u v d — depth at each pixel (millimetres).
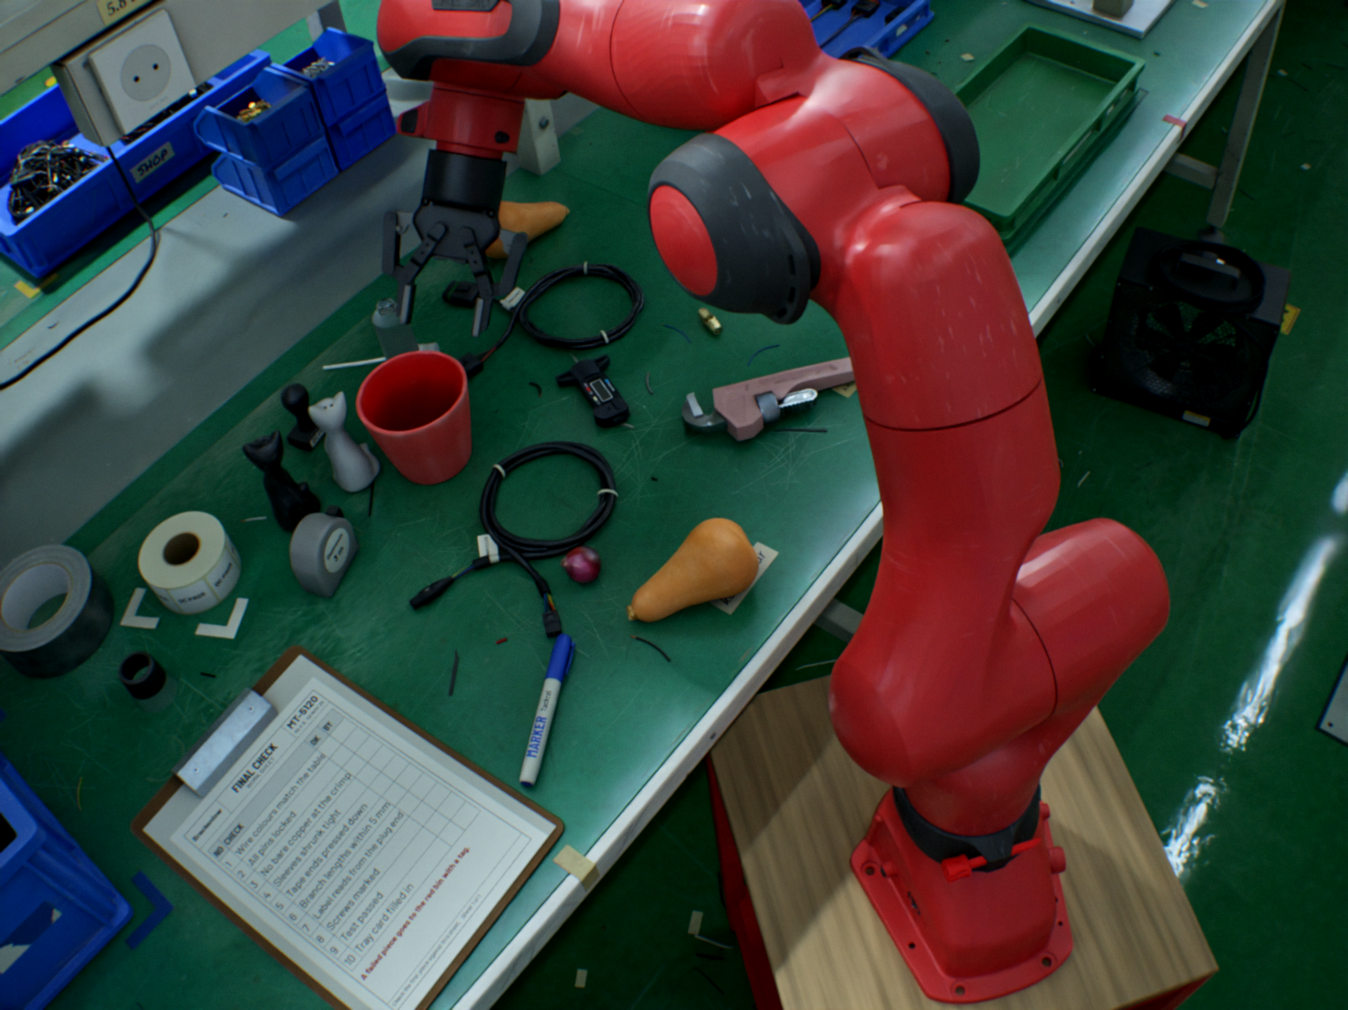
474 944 856
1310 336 2251
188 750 983
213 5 967
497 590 1063
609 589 1053
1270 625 1849
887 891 993
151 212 1500
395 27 886
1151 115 1438
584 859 895
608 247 1349
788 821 1053
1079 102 1451
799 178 639
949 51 1562
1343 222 2466
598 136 1494
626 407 1167
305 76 1399
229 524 1141
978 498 657
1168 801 1682
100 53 891
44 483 1204
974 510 661
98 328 1359
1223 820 1651
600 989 1595
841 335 1226
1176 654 1837
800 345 1222
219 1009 836
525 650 1020
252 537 1127
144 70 934
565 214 1373
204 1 957
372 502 1141
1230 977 1503
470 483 1145
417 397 1161
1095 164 1379
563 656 998
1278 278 1937
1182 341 2028
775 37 669
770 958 975
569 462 1150
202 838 924
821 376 1163
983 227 625
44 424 1263
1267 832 1629
